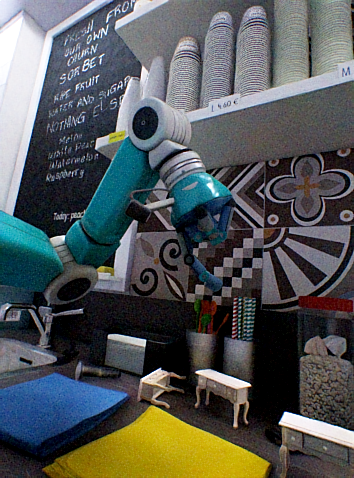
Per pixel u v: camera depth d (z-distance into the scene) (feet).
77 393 1.509
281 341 2.080
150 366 2.016
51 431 1.111
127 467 0.968
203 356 1.988
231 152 2.447
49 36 5.301
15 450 1.033
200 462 1.036
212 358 2.008
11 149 4.790
